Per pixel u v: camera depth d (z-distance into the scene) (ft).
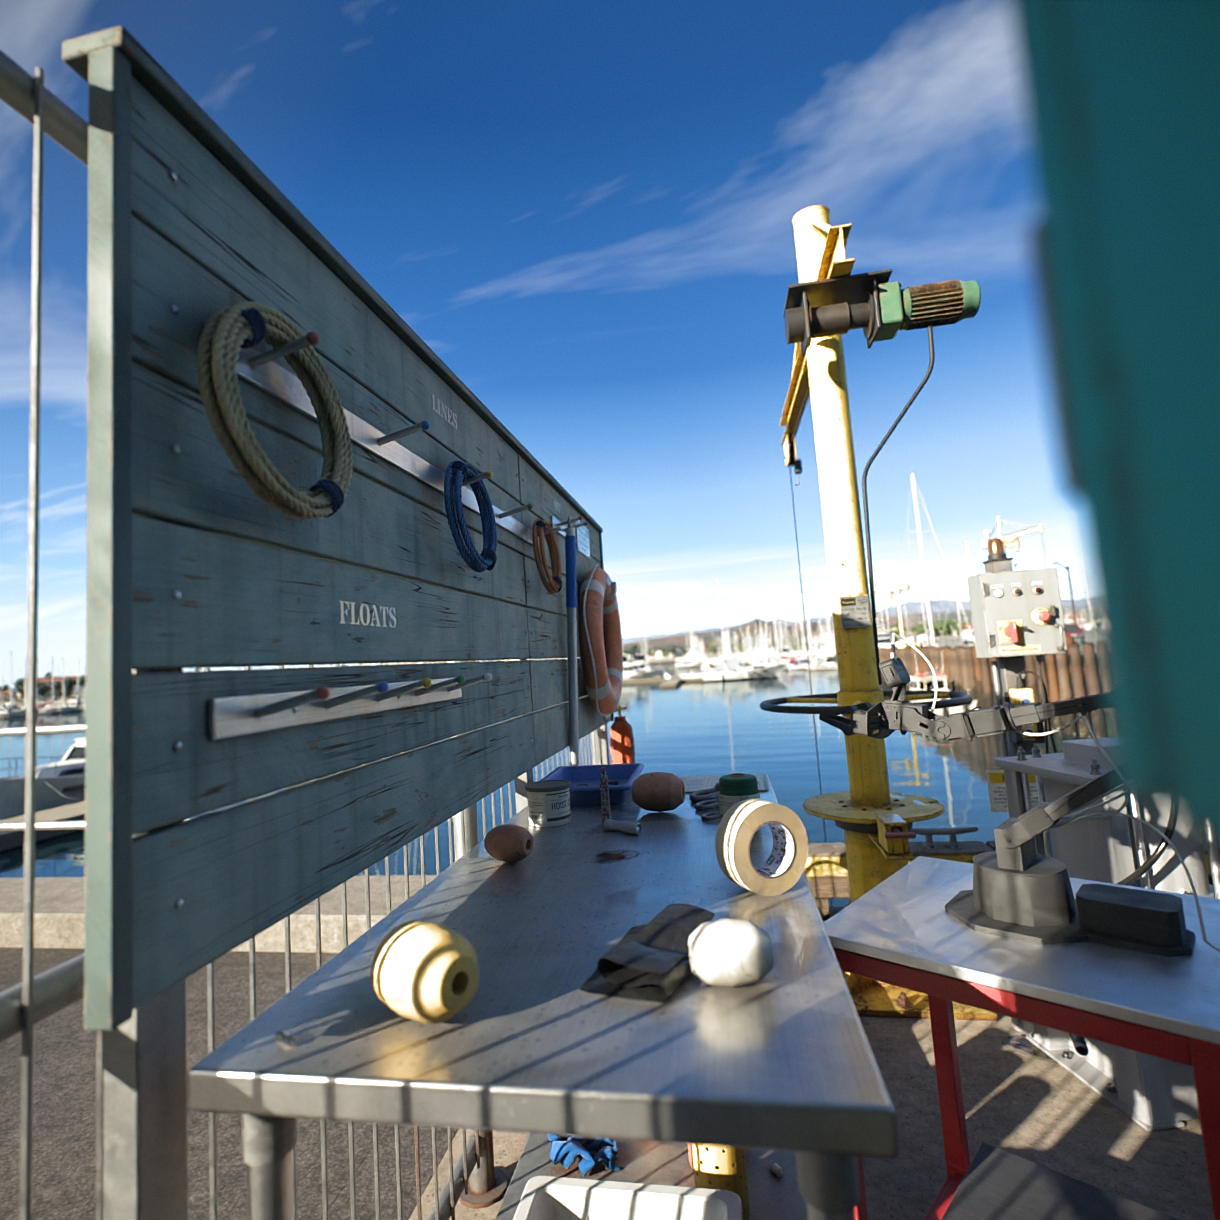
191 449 2.400
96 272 2.112
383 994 2.258
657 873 3.707
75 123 2.452
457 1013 2.332
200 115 2.503
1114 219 0.381
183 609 2.299
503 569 5.830
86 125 2.499
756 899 3.223
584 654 8.366
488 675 4.313
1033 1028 6.683
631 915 3.123
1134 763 0.410
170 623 2.240
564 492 8.286
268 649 2.713
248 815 2.525
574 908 3.259
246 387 2.713
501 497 5.929
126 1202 2.024
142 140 2.296
